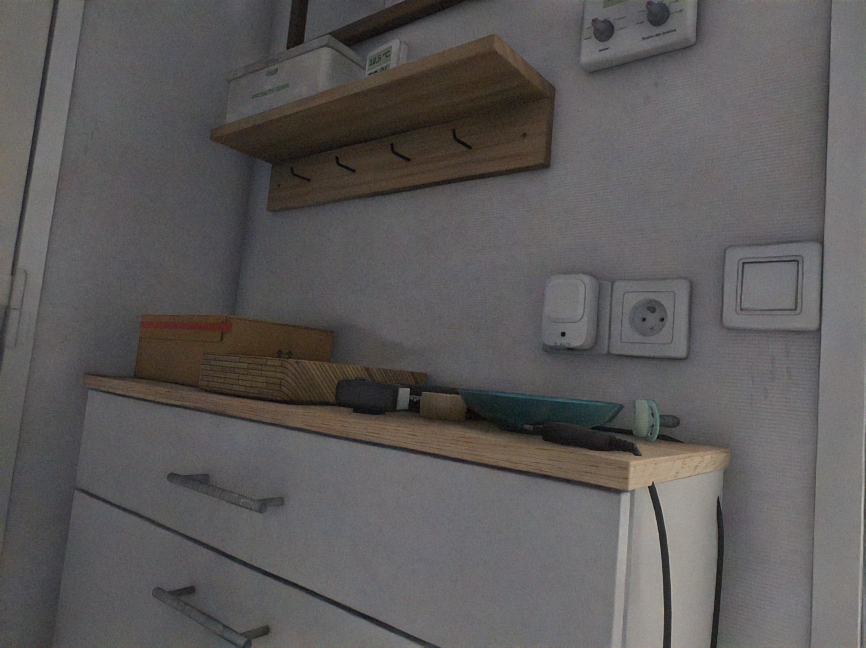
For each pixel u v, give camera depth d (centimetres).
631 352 62.9
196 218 103.9
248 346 77.2
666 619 38.4
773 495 54.2
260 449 60.1
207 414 66.6
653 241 63.9
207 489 58.5
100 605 75.9
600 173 68.6
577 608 38.3
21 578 84.5
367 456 51.1
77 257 89.5
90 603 77.6
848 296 52.0
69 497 89.1
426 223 84.0
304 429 58.4
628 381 63.6
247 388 63.9
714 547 53.6
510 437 45.7
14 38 83.1
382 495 49.5
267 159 103.7
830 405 51.8
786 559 52.9
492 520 42.8
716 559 54.1
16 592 84.0
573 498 39.3
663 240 63.2
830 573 50.3
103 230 92.2
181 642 64.2
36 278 84.8
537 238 72.7
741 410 56.6
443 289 80.6
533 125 73.2
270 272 104.9
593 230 68.3
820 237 54.5
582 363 67.0
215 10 106.2
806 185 55.7
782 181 57.0
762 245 56.4
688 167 62.6
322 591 52.3
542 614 39.6
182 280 102.1
